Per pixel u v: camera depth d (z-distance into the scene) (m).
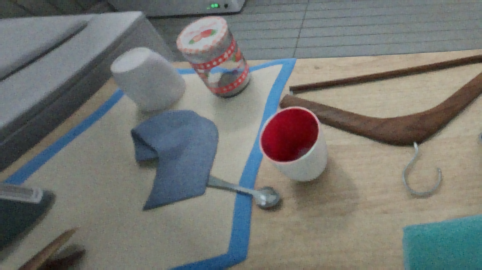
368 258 0.343
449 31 1.945
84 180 0.407
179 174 0.407
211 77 0.467
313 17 2.028
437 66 0.582
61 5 1.686
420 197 0.405
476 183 0.420
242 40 1.845
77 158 0.430
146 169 0.415
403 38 1.894
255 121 0.487
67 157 0.432
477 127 0.493
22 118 0.481
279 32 1.911
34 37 0.581
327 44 1.844
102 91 0.520
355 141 0.470
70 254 0.340
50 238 0.364
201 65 0.446
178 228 0.361
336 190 0.408
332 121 0.484
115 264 0.340
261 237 0.356
